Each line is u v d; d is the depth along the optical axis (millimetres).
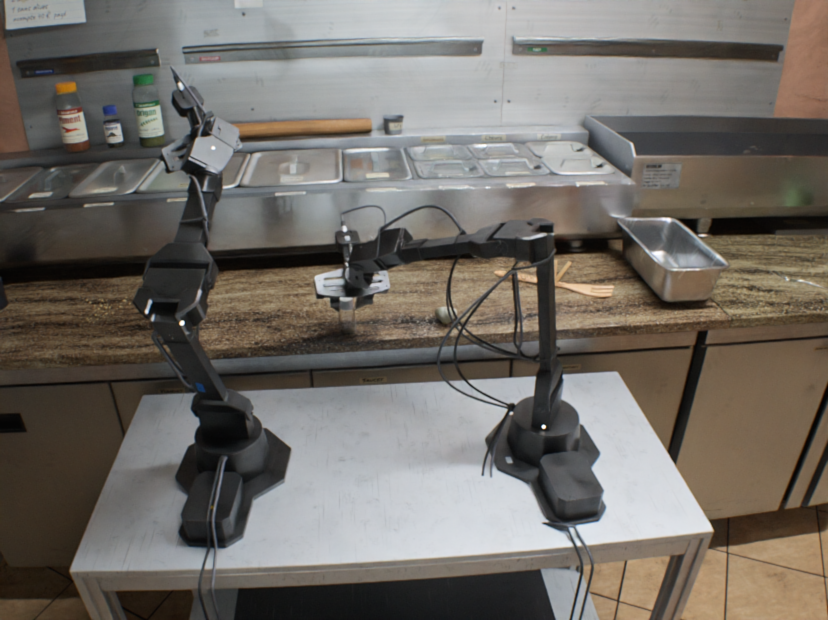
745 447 1715
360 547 1030
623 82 1995
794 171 1762
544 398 1118
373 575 1024
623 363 1532
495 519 1078
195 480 1088
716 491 1789
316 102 1945
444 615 1502
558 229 1710
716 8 1900
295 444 1252
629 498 1112
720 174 1748
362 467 1195
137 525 1066
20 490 1558
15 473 1531
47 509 1596
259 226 1630
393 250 1161
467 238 1101
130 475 1173
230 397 1086
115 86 1860
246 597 1547
